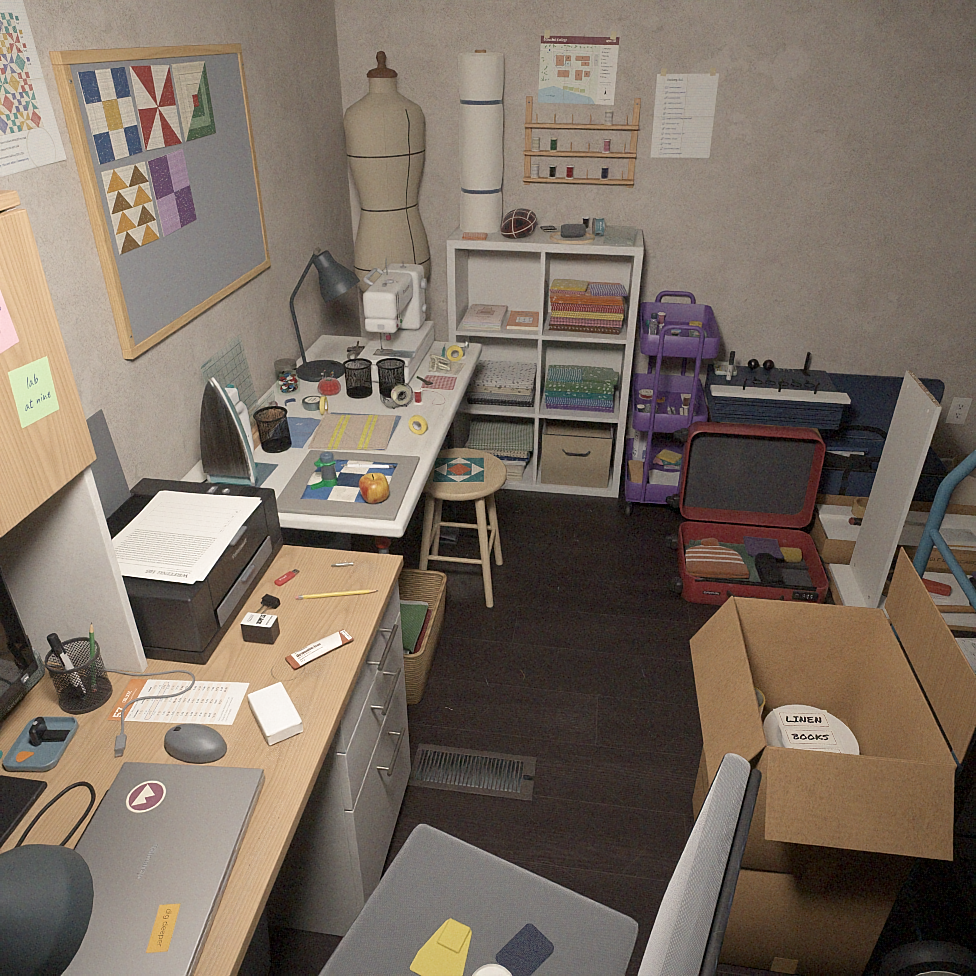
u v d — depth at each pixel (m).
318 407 2.332
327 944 1.706
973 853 1.796
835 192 2.910
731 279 3.122
